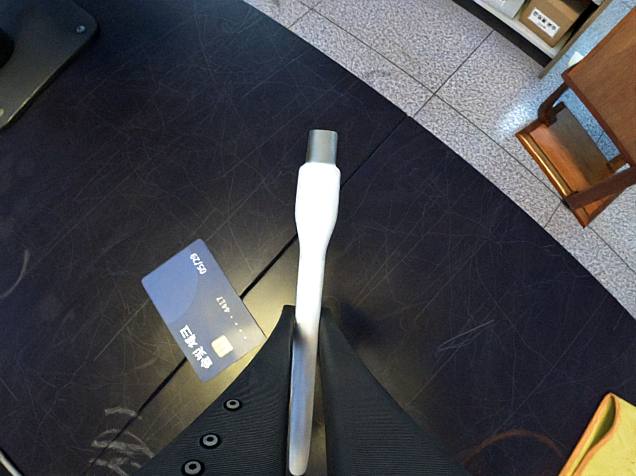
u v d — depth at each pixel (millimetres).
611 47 678
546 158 1179
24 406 229
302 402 118
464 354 233
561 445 220
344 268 245
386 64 1277
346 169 257
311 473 221
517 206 251
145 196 256
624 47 650
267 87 270
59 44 276
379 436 59
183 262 246
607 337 233
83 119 269
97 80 275
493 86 1259
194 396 231
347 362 84
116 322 240
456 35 1301
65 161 263
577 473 211
